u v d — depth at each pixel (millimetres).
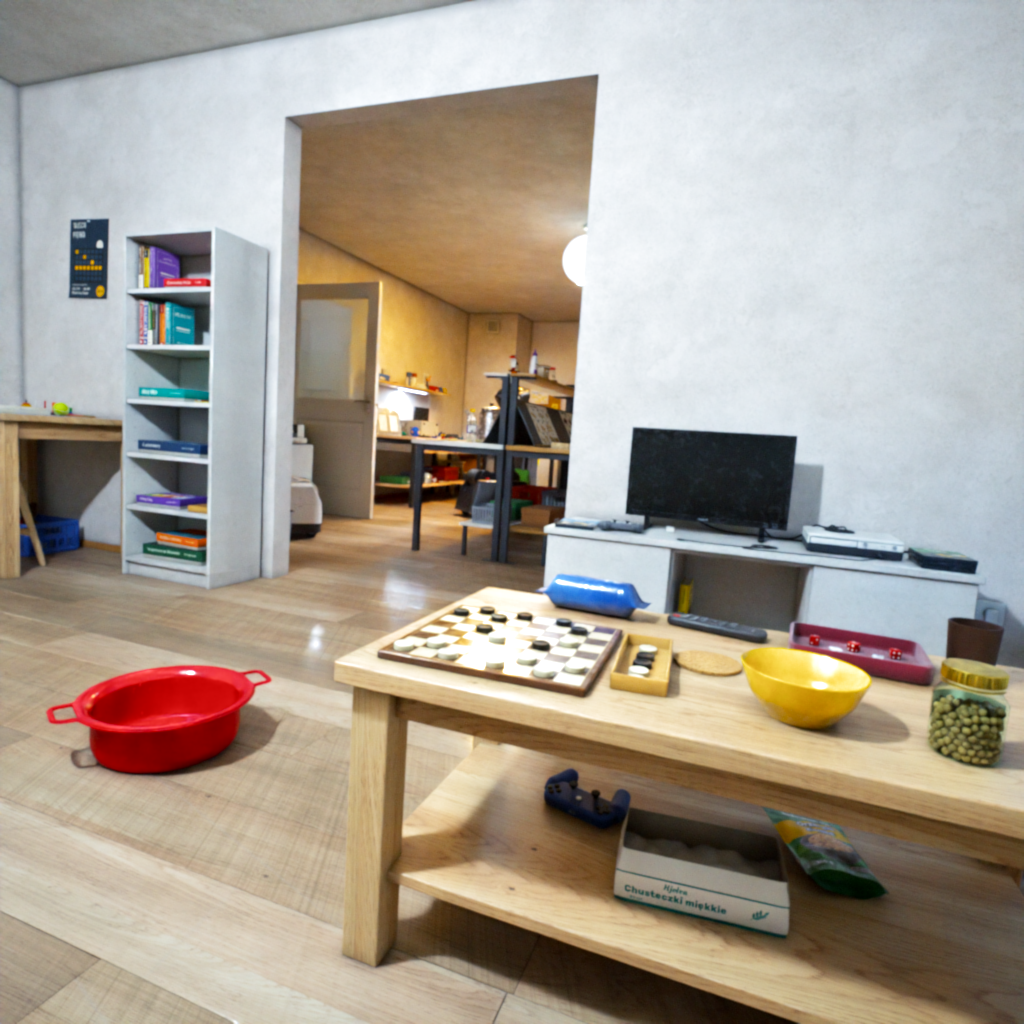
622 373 2542
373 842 911
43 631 2242
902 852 1057
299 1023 834
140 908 1010
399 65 2778
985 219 2091
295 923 1001
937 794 640
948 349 2154
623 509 2582
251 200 3106
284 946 956
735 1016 888
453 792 1145
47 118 3545
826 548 2036
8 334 3680
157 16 2883
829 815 714
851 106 2199
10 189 3615
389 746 899
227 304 2876
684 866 878
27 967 891
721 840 971
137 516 3158
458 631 1021
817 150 2245
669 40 2387
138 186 3351
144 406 3133
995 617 2132
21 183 3656
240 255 2917
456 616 1106
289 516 3314
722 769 712
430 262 6673
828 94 2220
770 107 2286
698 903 872
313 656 2177
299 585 3135
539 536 5323
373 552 4123
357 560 3834
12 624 2293
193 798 1313
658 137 2427
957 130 2099
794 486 2353
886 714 830
